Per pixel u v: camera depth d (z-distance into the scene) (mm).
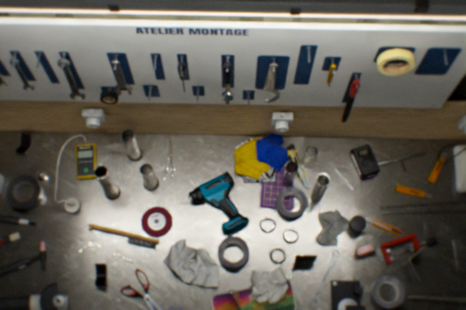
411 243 3134
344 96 2789
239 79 2664
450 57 2462
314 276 3107
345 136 3262
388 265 3120
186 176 3231
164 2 1881
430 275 3108
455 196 3203
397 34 2319
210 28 2307
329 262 3124
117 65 2489
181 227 3167
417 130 3174
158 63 2551
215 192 3154
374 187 3215
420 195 3193
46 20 2304
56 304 2993
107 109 3019
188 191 3212
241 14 1935
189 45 2419
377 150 3262
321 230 3136
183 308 3071
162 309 3070
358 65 2535
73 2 1890
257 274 3109
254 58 2500
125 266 3121
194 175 3232
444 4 1873
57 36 2378
